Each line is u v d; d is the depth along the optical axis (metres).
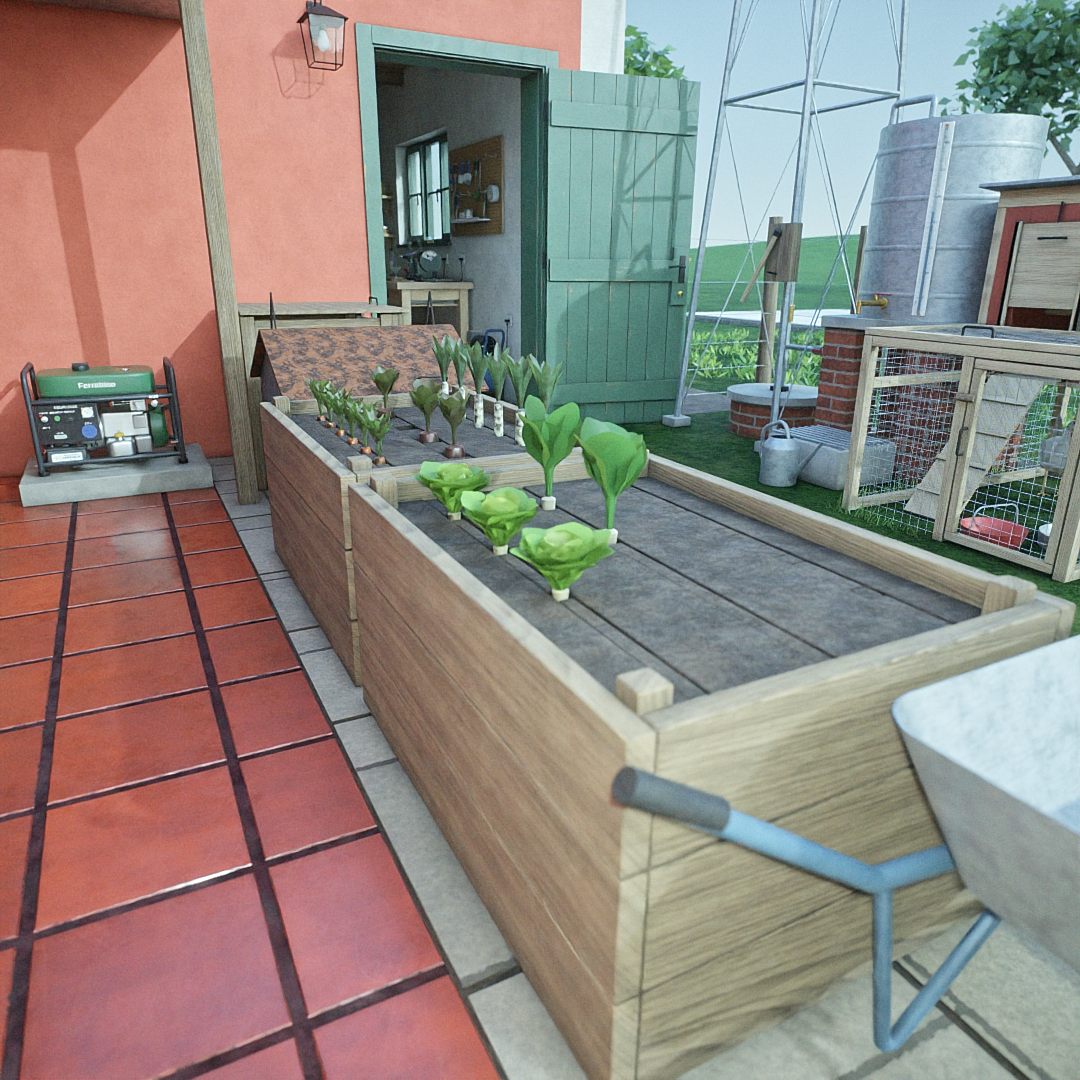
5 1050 1.100
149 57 3.764
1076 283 3.244
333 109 4.188
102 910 1.336
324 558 2.160
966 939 1.070
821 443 3.735
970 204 3.679
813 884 1.080
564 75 4.625
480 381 2.639
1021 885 0.813
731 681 1.052
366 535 1.709
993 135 3.580
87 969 1.222
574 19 4.634
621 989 0.954
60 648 2.237
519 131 5.505
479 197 6.174
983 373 2.926
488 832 1.276
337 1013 1.159
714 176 4.887
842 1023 1.147
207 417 4.339
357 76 4.195
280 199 4.196
